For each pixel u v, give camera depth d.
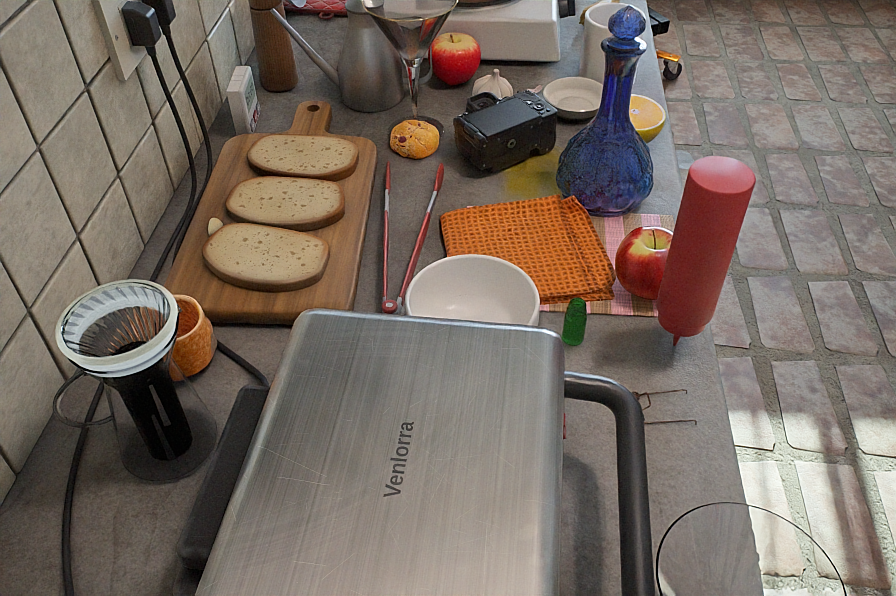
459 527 0.520
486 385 0.604
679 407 0.737
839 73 2.943
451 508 0.530
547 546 0.513
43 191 0.703
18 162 0.666
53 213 0.720
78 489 0.683
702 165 0.656
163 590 0.618
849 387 1.898
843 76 2.927
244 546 0.512
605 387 0.631
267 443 0.569
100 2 0.766
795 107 2.783
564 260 0.865
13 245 0.665
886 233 2.300
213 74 1.079
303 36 1.271
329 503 0.534
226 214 0.911
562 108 1.059
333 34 1.275
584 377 0.635
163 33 0.874
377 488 0.541
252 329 0.814
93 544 0.646
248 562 0.505
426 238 0.913
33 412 0.705
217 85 1.101
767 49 3.081
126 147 0.847
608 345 0.793
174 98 0.958
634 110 1.018
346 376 0.612
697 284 0.698
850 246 2.258
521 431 0.574
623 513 0.557
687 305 0.718
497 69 1.086
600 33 1.081
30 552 0.642
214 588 0.494
